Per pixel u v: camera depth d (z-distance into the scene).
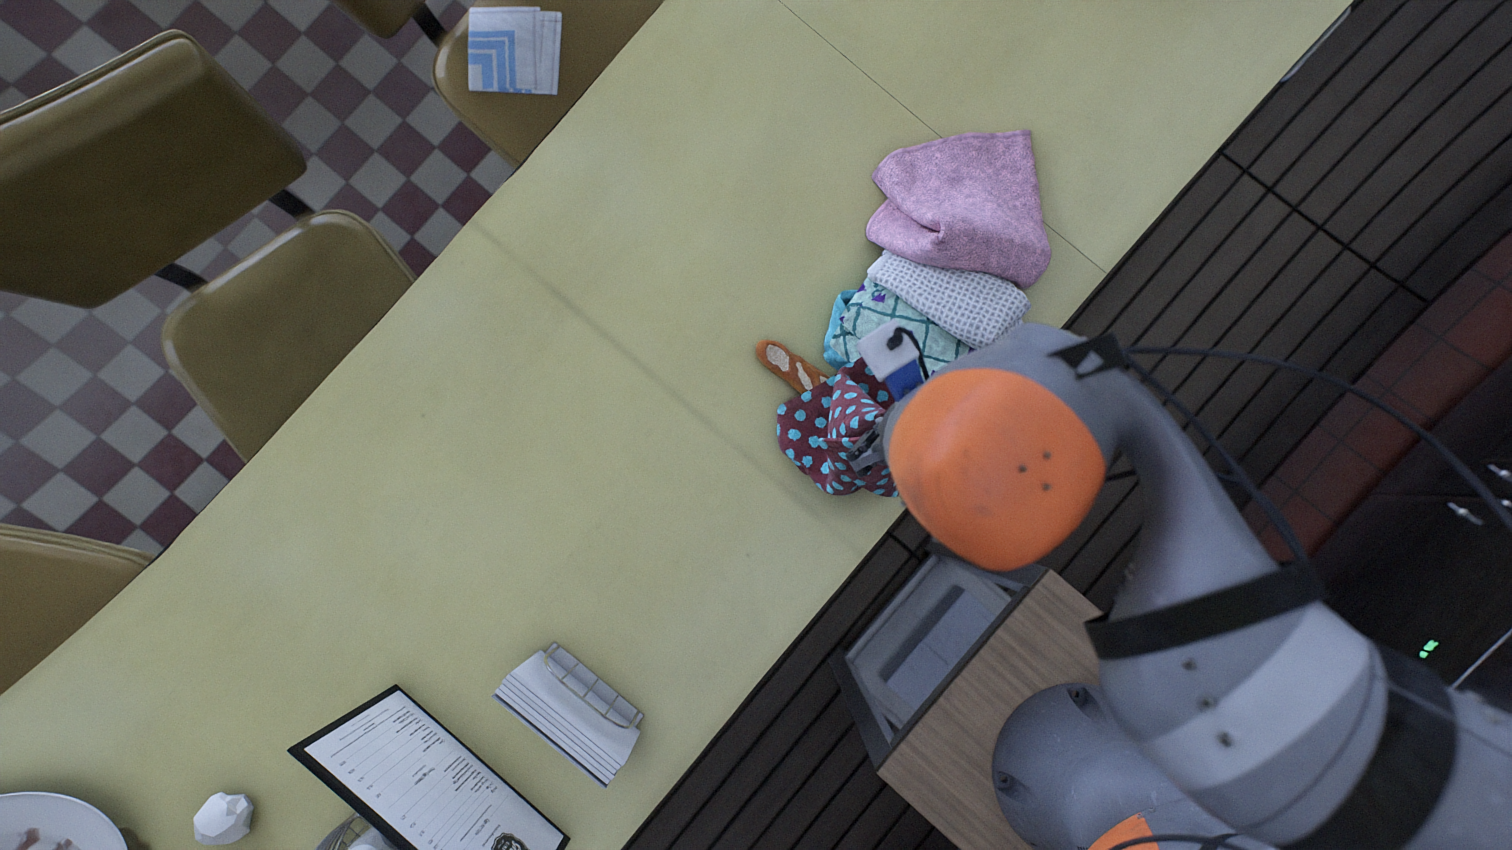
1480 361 2.113
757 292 1.168
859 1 1.190
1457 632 1.531
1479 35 2.153
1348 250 2.139
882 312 1.103
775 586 1.146
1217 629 0.493
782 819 2.050
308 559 1.147
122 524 2.084
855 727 2.062
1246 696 0.485
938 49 1.187
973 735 1.245
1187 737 0.503
